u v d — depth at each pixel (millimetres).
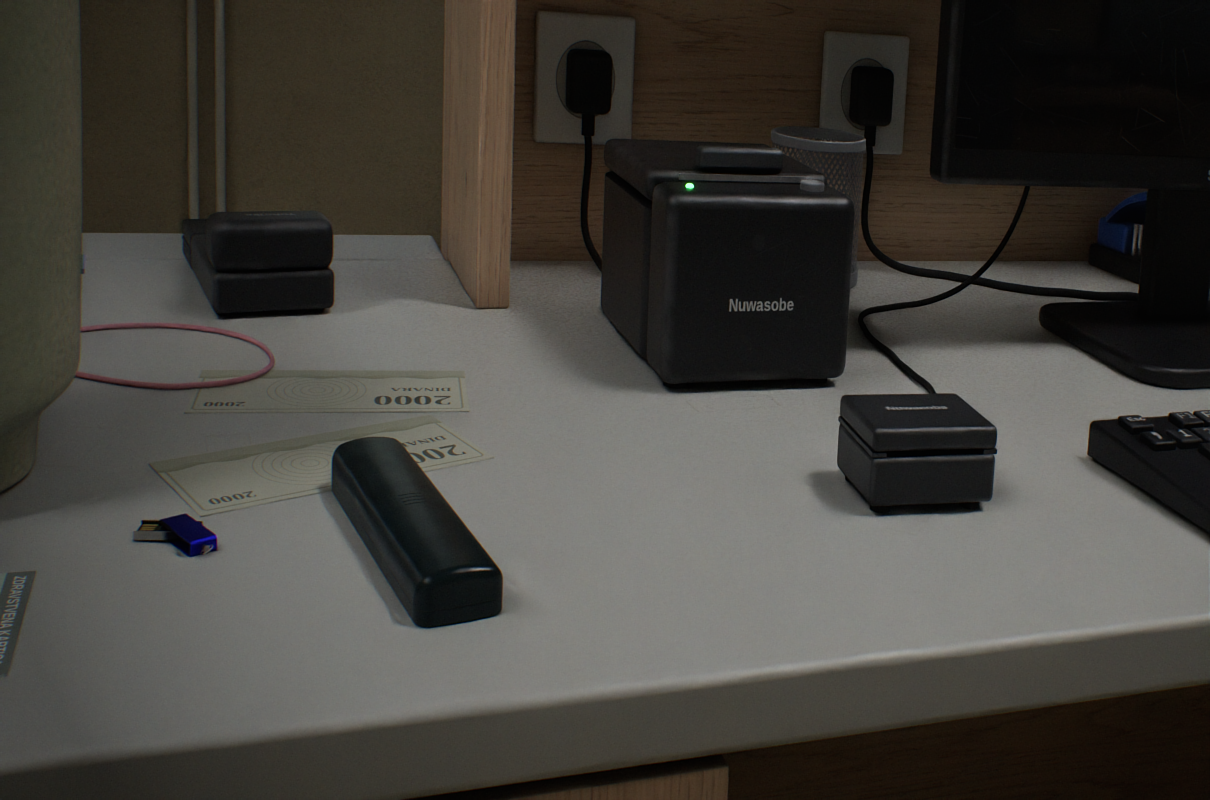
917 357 1034
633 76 1212
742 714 578
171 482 697
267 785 508
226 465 723
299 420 795
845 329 939
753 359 916
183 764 495
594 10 1190
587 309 1071
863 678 598
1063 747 1514
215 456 733
